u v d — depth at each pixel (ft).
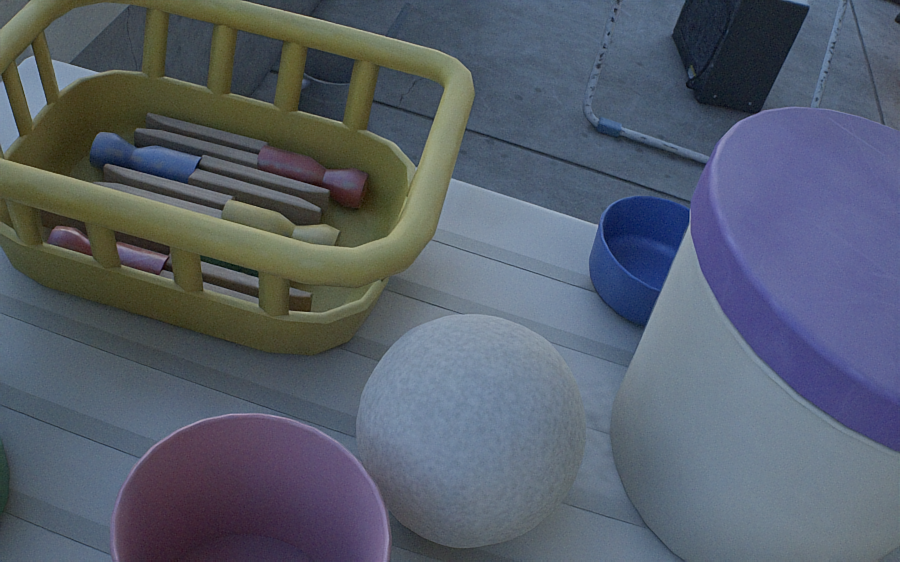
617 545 0.995
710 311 0.831
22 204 0.933
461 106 1.100
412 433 0.817
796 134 0.926
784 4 6.132
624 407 1.045
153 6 1.171
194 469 0.794
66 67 1.374
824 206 0.847
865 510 0.810
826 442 0.766
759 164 0.871
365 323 1.142
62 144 1.201
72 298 1.076
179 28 4.233
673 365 0.908
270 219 1.139
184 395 1.018
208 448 0.785
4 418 0.947
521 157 5.861
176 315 1.041
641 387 0.991
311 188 1.200
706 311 0.838
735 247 0.778
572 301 1.239
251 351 1.078
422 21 6.771
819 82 6.091
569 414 0.851
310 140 1.257
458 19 6.893
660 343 0.943
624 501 1.037
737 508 0.887
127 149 1.187
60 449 0.938
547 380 0.843
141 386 1.014
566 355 1.171
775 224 0.810
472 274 1.236
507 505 0.825
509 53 6.697
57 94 1.168
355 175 1.224
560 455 0.837
